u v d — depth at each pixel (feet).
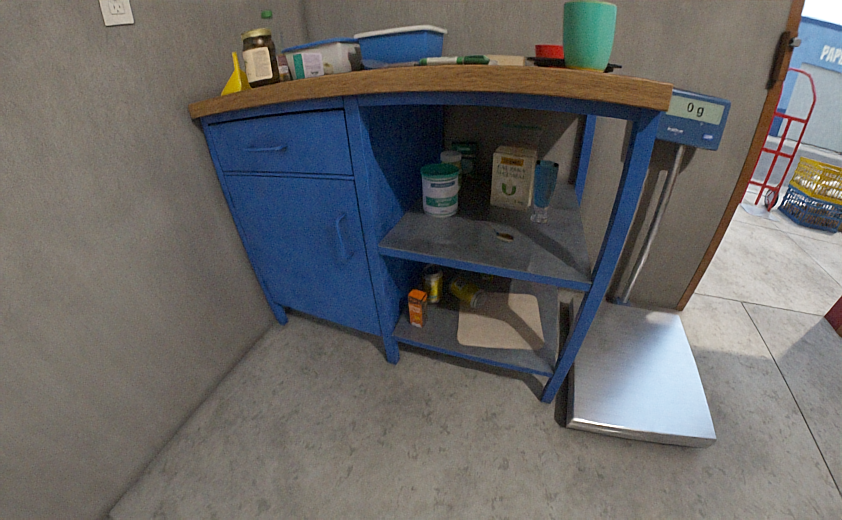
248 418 2.629
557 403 2.634
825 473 1.313
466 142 3.278
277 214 2.533
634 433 2.066
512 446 2.340
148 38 1.650
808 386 2.018
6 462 0.984
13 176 1.066
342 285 2.728
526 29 2.475
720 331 2.979
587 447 2.217
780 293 3.299
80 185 1.489
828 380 1.975
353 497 2.045
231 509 1.872
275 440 2.452
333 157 1.991
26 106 1.045
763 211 5.702
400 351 3.345
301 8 3.033
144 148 1.901
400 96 1.594
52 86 1.154
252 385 2.966
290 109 1.892
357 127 1.800
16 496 0.992
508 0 2.370
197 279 2.612
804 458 1.490
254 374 3.090
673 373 2.409
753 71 1.749
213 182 2.618
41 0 0.916
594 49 1.106
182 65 1.999
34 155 1.160
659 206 2.657
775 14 1.402
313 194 2.247
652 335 2.847
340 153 1.953
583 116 2.738
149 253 2.106
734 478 1.615
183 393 2.508
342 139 1.887
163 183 2.129
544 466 2.146
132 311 1.995
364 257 2.420
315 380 3.042
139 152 1.869
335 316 3.081
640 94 1.071
